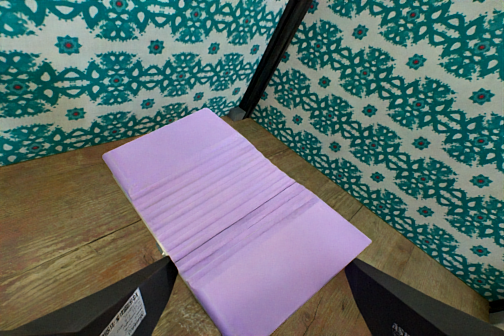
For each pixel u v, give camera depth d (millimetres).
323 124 740
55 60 390
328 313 478
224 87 730
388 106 617
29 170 480
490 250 600
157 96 586
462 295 631
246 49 666
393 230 723
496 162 532
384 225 725
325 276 99
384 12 552
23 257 378
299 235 108
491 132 518
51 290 361
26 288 353
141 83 529
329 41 643
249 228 113
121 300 77
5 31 327
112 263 414
